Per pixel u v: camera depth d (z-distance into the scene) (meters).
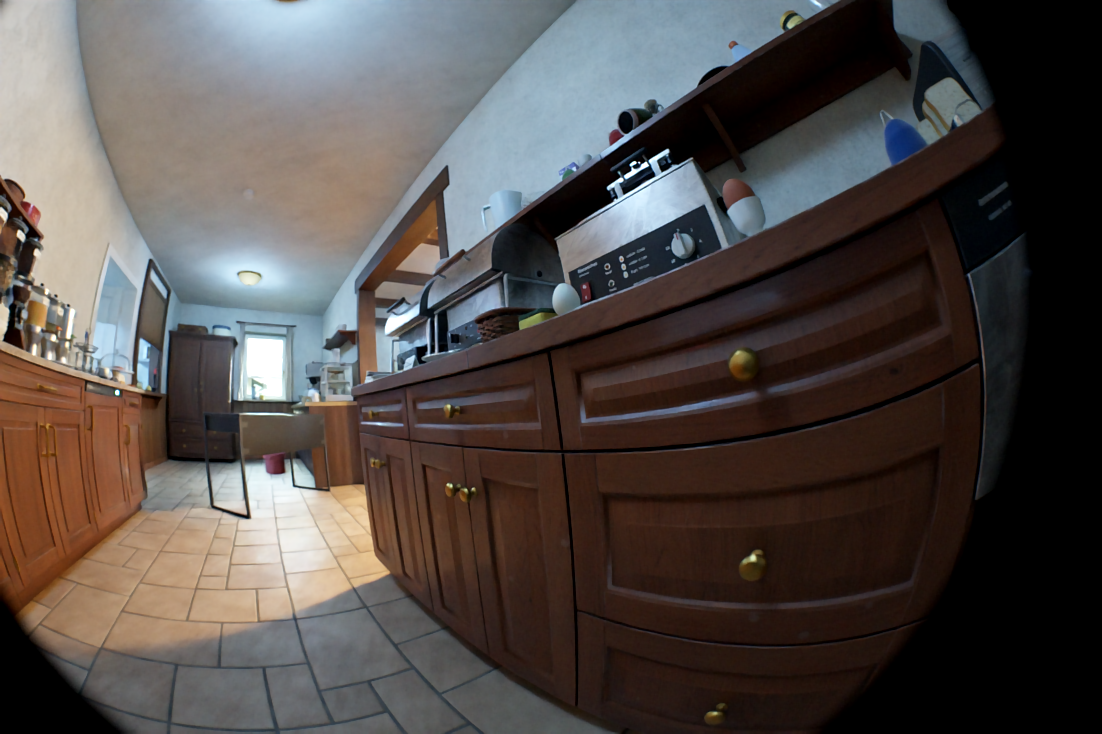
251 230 2.834
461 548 0.640
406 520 0.894
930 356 0.088
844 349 0.179
